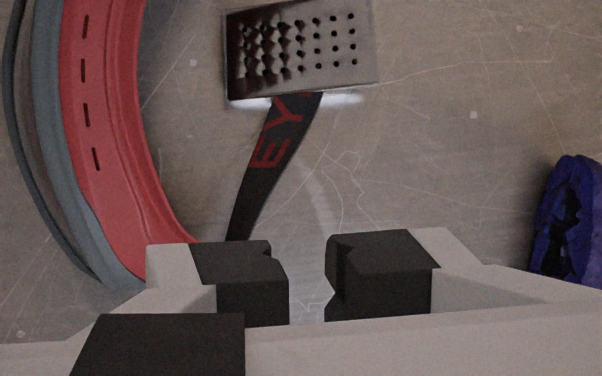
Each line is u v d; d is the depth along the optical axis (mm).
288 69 392
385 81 414
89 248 339
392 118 414
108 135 337
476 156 416
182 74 407
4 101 390
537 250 411
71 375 79
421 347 91
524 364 88
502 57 419
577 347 90
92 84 334
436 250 139
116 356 83
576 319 95
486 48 418
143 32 406
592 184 379
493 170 417
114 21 335
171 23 407
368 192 412
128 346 86
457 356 89
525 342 91
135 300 122
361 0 390
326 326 96
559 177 405
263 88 393
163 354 84
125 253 344
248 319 130
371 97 413
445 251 138
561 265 397
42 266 400
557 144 420
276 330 95
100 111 336
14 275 399
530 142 419
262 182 389
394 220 413
